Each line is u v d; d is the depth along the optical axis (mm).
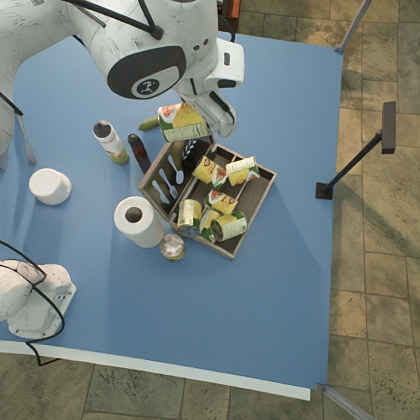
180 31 390
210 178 1018
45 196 1058
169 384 1608
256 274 1066
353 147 2022
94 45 403
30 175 1148
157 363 984
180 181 1157
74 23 426
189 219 973
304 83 1293
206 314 1025
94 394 1589
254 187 1153
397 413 1606
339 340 1688
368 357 1671
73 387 1597
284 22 2296
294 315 1031
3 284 679
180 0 361
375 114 2095
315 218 1129
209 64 477
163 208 982
